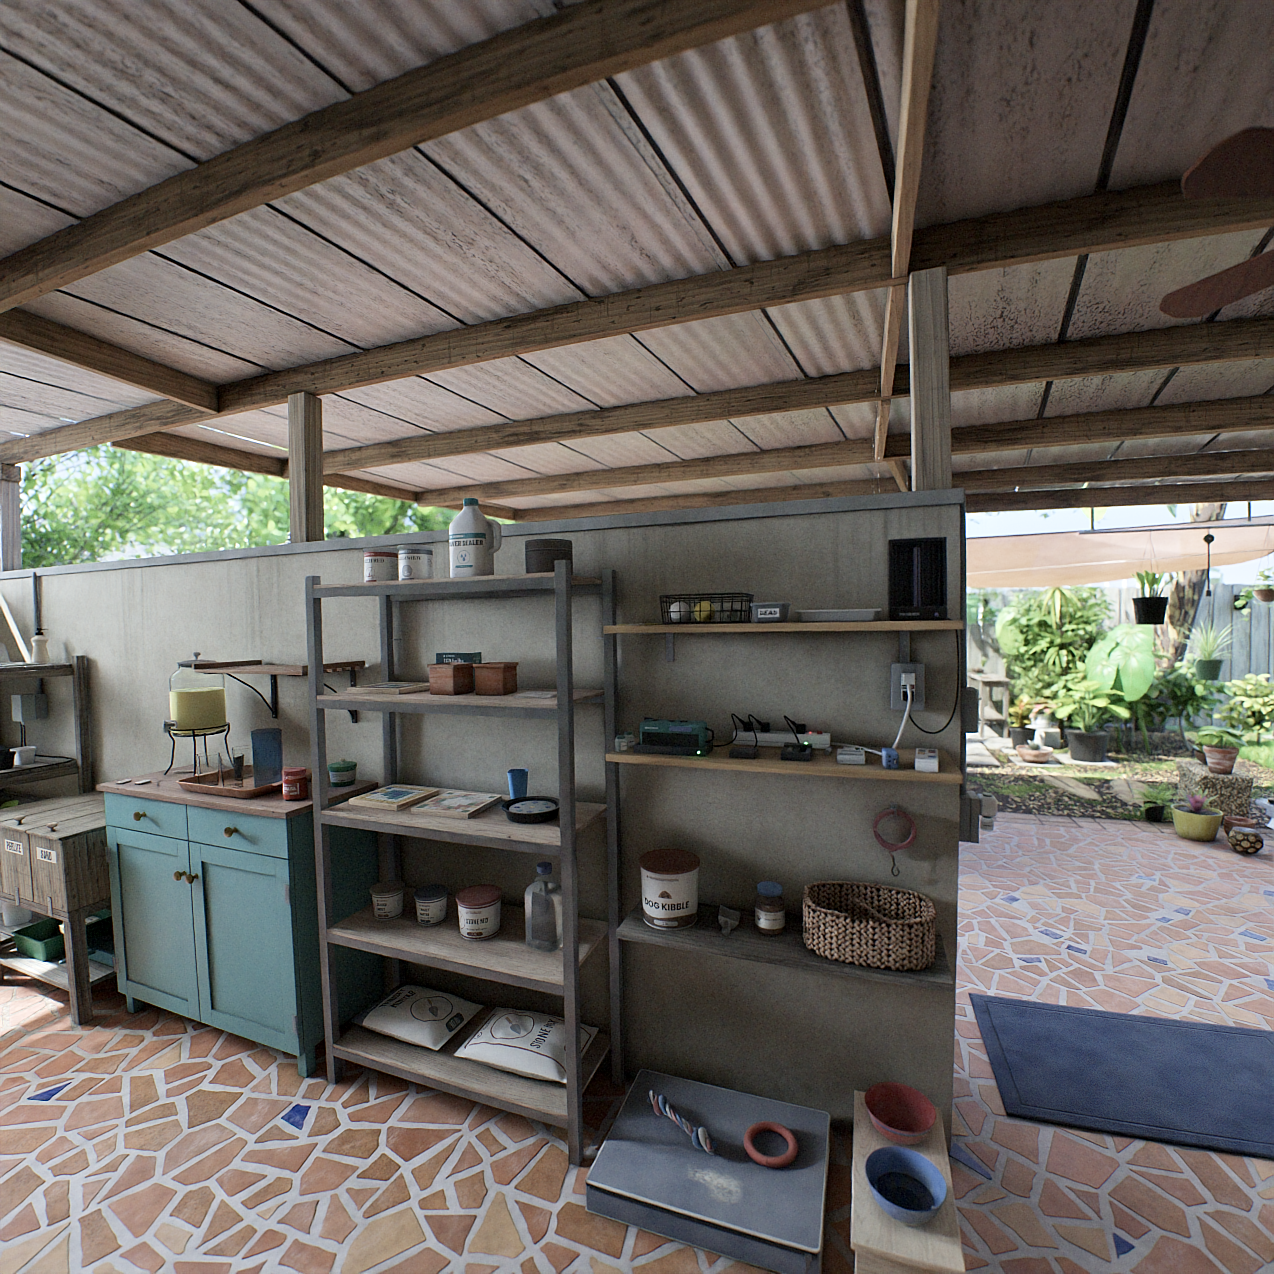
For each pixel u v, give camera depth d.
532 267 1.779
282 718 2.418
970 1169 1.559
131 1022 2.202
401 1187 1.542
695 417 2.710
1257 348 2.008
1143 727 6.220
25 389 2.515
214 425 3.007
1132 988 2.310
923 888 1.621
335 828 2.068
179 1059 2.012
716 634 1.797
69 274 1.551
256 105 1.204
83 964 2.197
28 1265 1.297
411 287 1.872
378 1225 1.435
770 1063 1.779
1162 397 2.722
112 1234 1.385
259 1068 1.980
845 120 1.260
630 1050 1.936
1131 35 1.056
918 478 1.608
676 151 1.344
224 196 1.323
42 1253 1.327
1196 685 6.217
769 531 1.734
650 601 1.864
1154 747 6.605
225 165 1.321
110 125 1.230
